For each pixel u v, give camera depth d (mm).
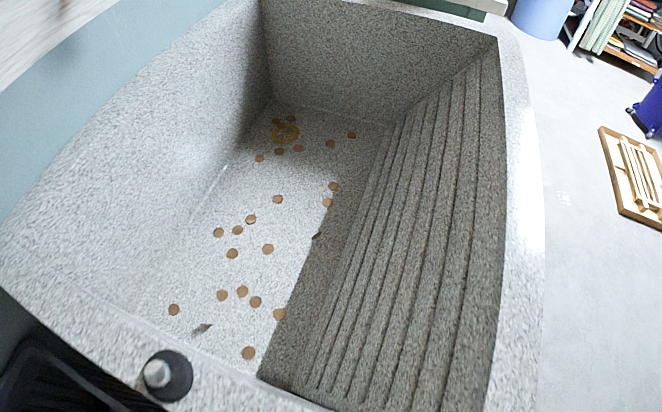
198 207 655
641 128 1638
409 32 564
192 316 533
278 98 837
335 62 685
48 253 327
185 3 477
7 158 283
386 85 687
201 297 552
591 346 941
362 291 458
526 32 2233
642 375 850
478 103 459
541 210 295
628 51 1995
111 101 399
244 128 750
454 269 332
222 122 648
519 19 2228
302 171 706
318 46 665
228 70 601
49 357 327
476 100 465
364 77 691
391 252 458
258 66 711
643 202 1220
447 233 370
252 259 594
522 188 310
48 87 308
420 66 616
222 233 622
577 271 1112
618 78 1978
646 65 1933
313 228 629
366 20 576
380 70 661
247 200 665
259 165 716
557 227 1229
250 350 501
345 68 689
